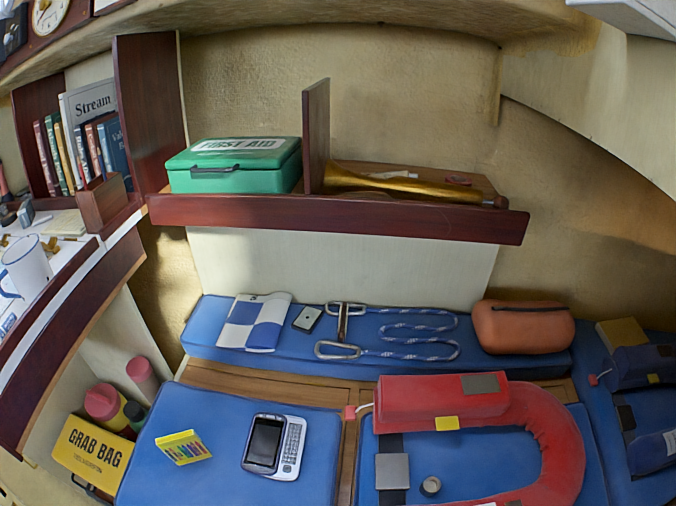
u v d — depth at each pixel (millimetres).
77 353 736
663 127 194
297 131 838
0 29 242
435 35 659
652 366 483
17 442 222
